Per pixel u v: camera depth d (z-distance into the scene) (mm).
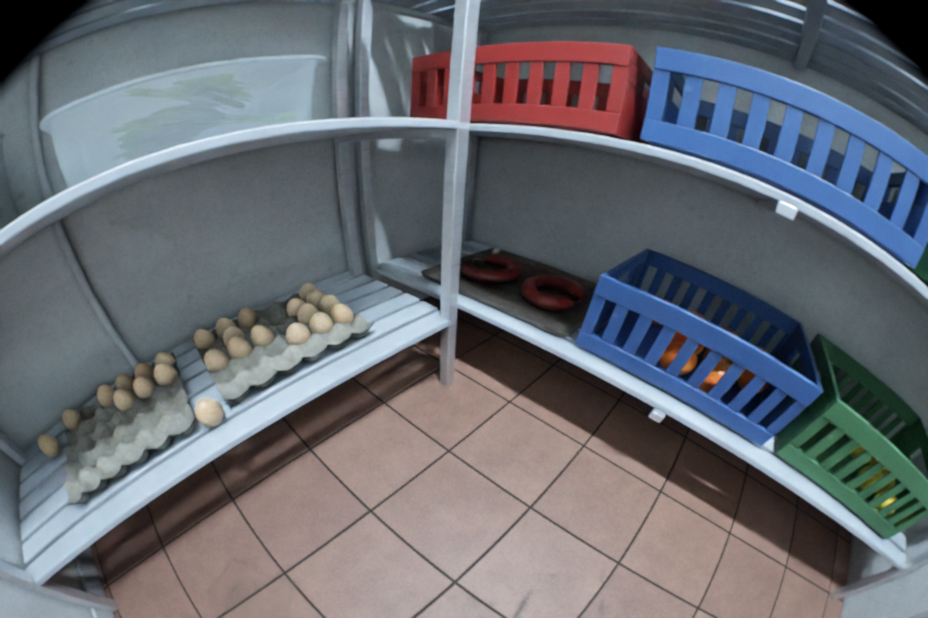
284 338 523
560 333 590
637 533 523
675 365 464
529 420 725
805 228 380
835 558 391
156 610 307
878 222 137
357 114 483
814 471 346
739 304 541
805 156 284
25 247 171
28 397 270
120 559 353
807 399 318
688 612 389
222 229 490
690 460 649
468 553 496
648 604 413
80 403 389
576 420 731
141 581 338
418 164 728
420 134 389
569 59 254
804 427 349
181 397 411
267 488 550
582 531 530
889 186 139
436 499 571
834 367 432
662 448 675
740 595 393
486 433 692
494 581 459
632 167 564
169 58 156
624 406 772
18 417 251
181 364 496
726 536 498
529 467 633
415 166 726
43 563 150
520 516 553
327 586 427
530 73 300
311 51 324
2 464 188
